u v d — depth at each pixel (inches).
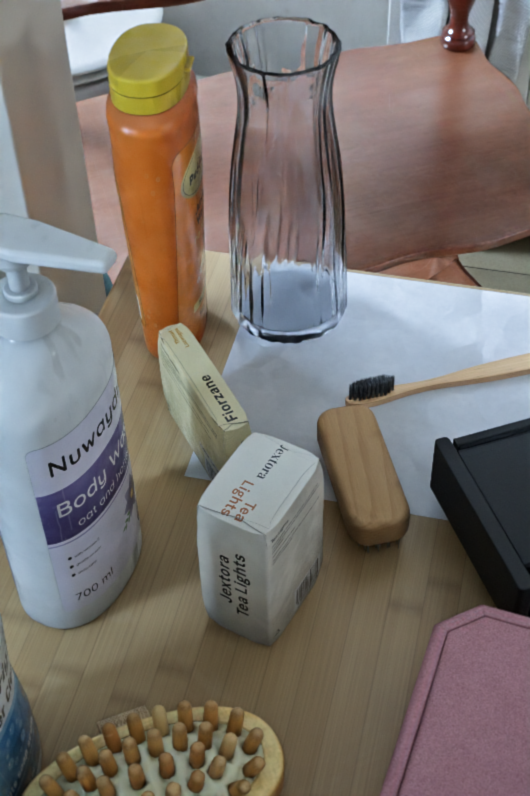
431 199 55.08
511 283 81.99
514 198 54.98
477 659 23.24
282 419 30.68
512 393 31.12
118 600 27.01
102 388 23.17
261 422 30.63
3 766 21.77
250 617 25.48
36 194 31.02
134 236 29.02
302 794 23.74
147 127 26.72
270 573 24.10
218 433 27.27
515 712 22.44
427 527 28.22
